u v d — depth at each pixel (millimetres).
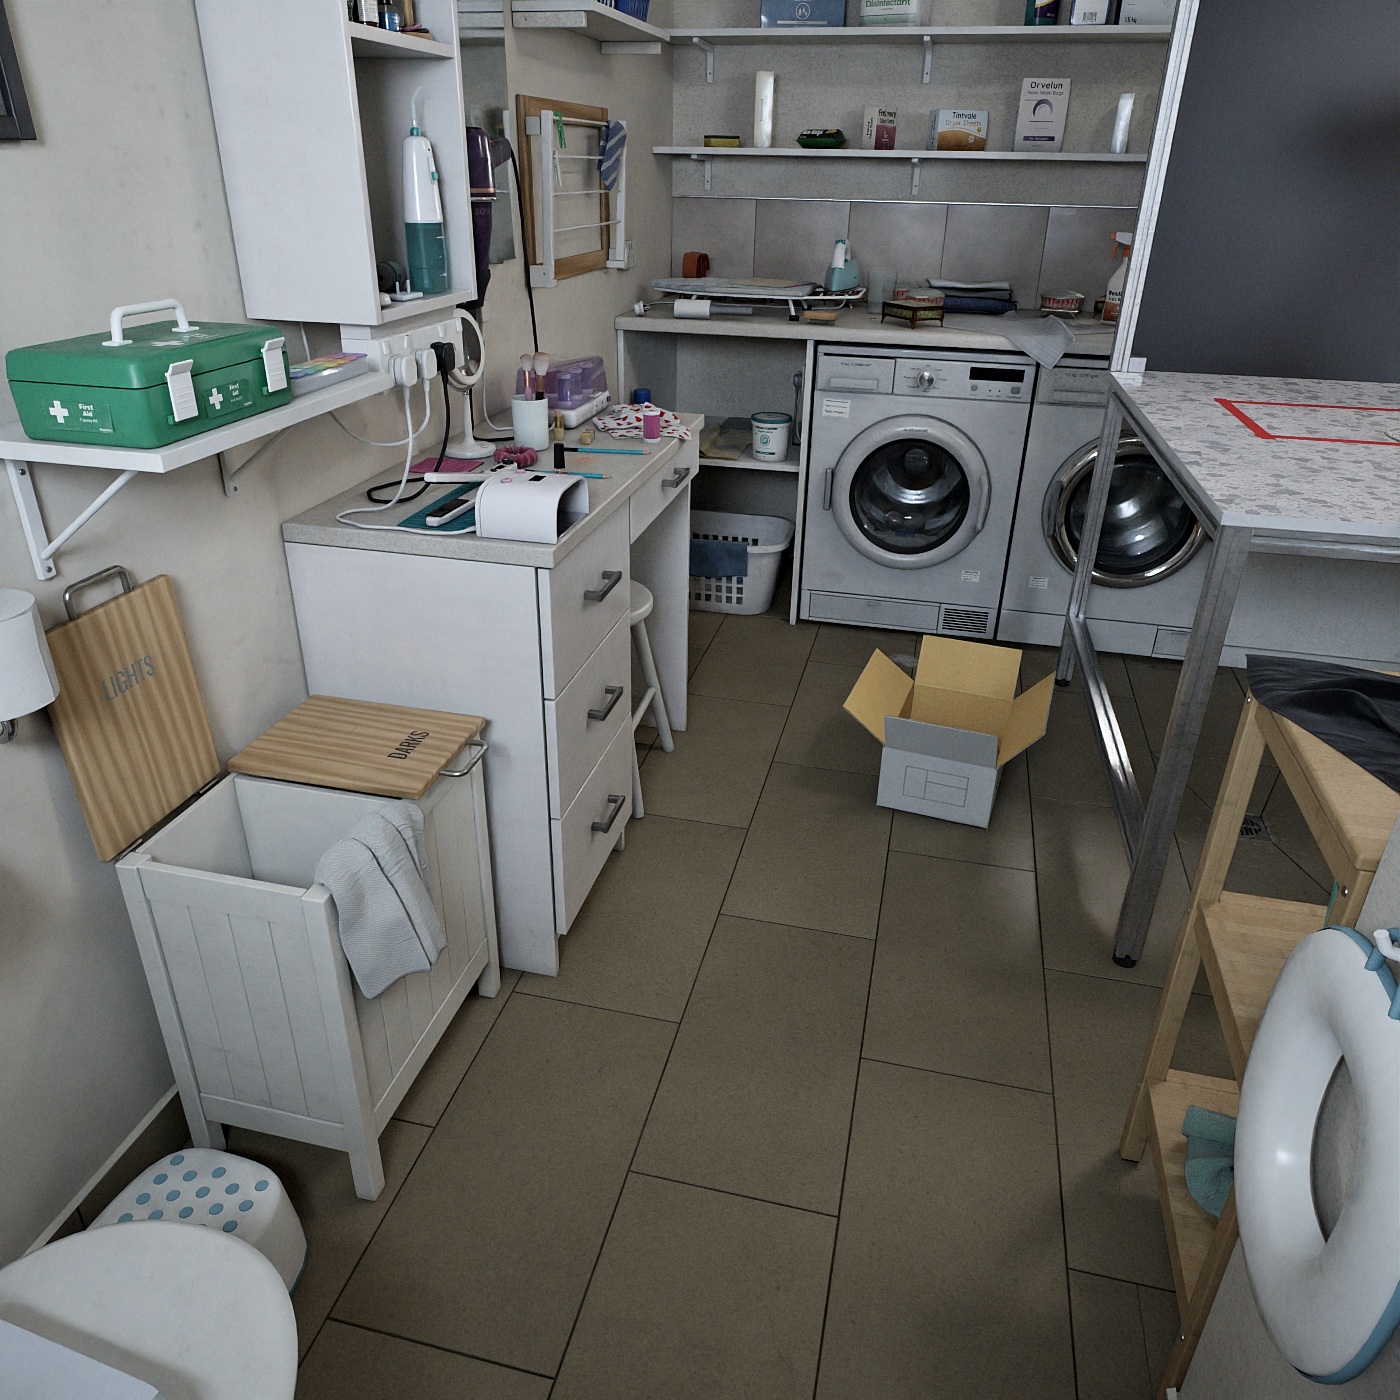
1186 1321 1167
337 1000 1301
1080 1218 1463
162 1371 831
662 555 2497
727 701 2851
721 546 3239
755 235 3436
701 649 3152
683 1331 1312
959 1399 1245
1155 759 2608
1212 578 1589
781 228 3409
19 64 1080
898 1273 1386
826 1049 1735
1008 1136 1585
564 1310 1333
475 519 1543
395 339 1512
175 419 1031
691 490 3877
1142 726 2765
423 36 1484
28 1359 757
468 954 1705
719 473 3824
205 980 1357
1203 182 2416
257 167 1370
